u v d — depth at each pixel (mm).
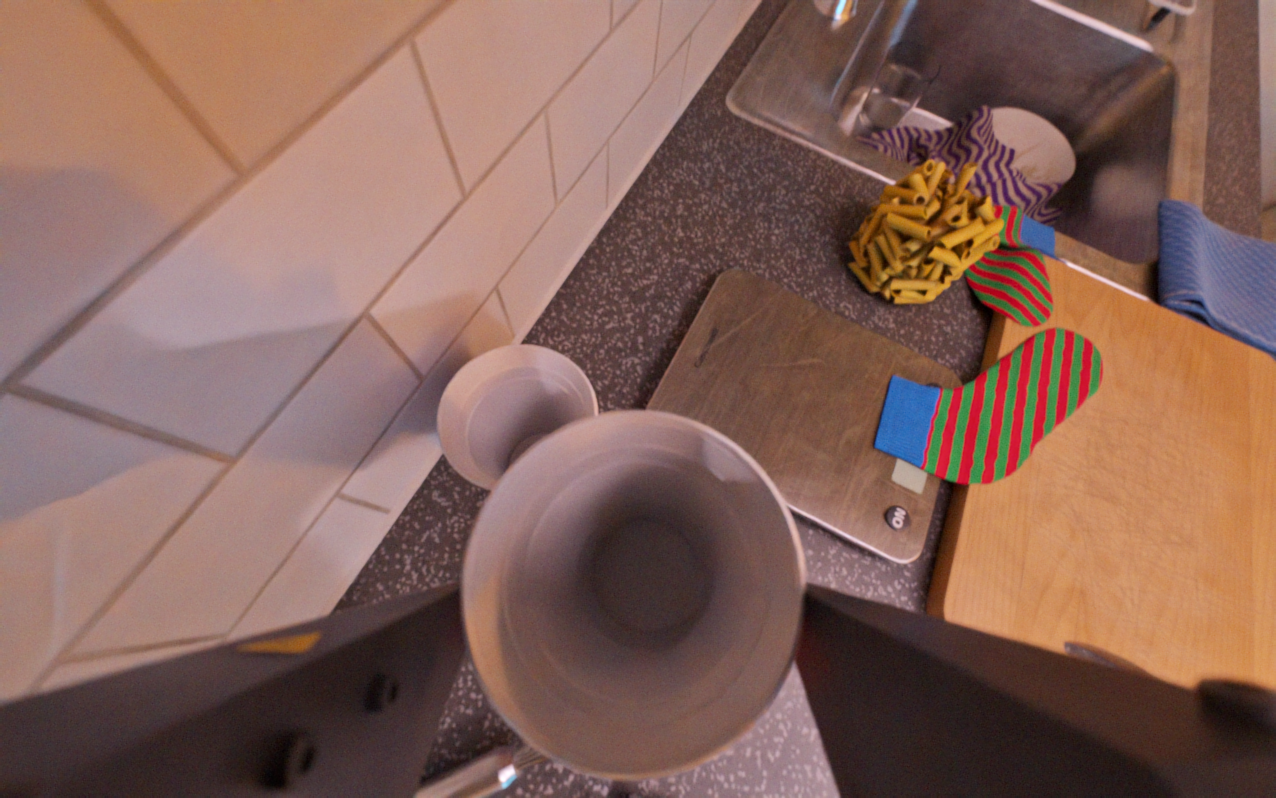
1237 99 595
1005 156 730
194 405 155
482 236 263
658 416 122
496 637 113
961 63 707
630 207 432
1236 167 548
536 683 114
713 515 158
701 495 153
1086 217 623
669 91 428
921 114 777
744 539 137
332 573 285
